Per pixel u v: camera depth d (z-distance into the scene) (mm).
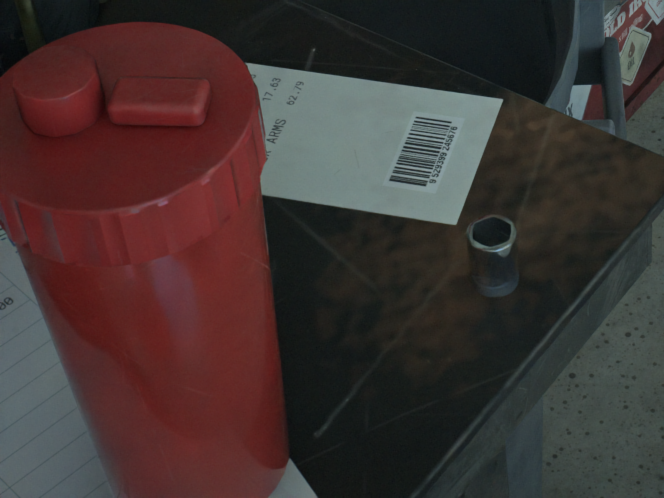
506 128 817
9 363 721
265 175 799
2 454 687
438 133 816
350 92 839
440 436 689
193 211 546
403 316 735
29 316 740
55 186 540
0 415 702
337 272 755
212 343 589
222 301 582
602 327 1856
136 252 543
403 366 715
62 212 533
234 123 559
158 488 632
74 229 538
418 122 822
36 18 825
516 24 1321
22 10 818
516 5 1312
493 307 737
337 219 778
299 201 787
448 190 788
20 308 743
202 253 562
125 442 617
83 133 558
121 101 555
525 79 1315
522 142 809
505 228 736
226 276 577
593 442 1747
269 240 770
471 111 826
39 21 829
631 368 1814
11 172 546
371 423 695
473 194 786
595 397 1789
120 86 560
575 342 783
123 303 563
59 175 544
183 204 542
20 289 751
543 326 728
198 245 559
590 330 793
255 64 857
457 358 717
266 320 615
